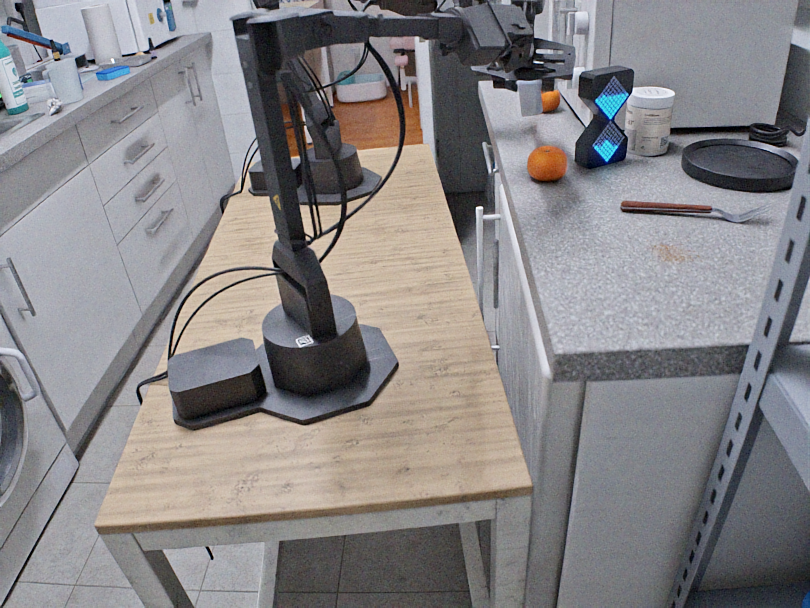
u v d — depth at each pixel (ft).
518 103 4.349
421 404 2.488
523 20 2.512
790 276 1.558
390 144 13.005
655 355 1.945
